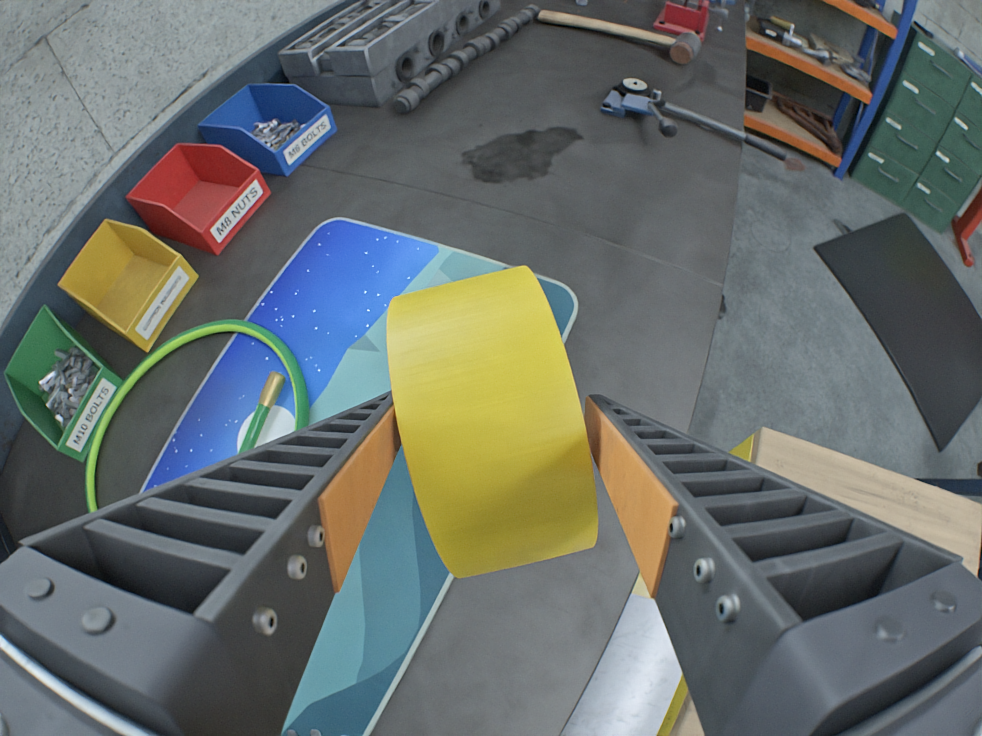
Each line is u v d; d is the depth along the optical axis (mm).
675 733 219
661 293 383
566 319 373
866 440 1143
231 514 59
